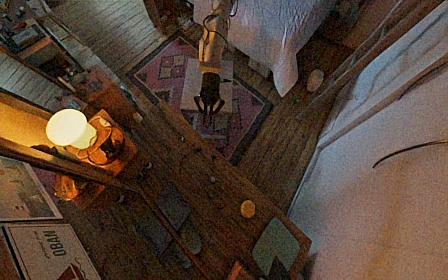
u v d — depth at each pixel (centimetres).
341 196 93.5
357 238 67.9
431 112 72.0
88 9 265.5
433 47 88.2
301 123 194.6
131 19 259.2
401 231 53.5
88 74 143.4
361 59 113.3
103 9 266.8
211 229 85.0
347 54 243.6
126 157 70.1
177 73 217.8
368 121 117.8
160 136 104.5
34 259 21.8
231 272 65.7
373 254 56.6
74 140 61.8
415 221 51.4
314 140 186.4
